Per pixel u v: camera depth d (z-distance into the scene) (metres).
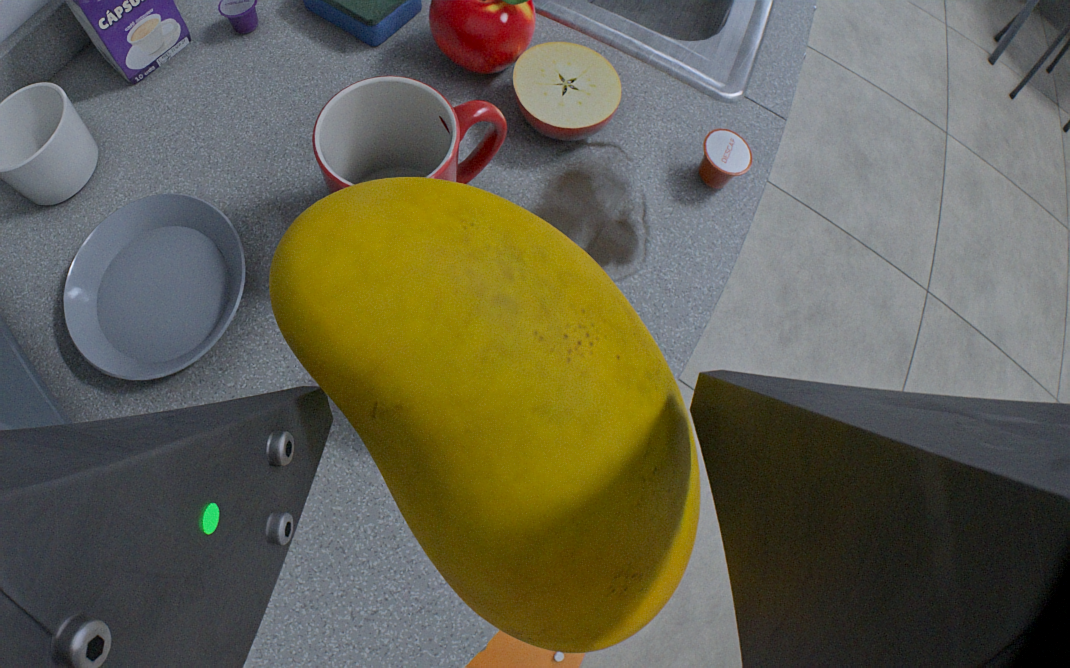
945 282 0.738
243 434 0.082
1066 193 0.583
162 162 0.459
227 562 0.073
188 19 0.552
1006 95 0.811
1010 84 0.814
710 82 0.343
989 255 0.690
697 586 0.712
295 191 0.407
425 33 0.453
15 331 0.411
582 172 0.346
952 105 0.906
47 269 0.435
